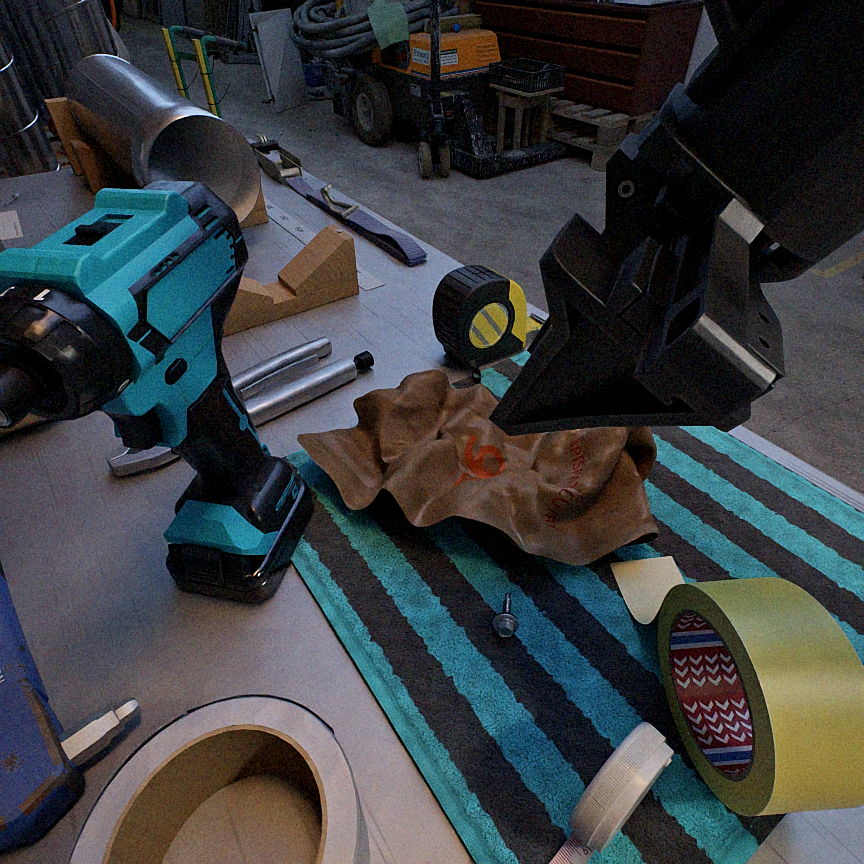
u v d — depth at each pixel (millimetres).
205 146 809
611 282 136
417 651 319
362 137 4203
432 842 258
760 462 427
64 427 475
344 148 4153
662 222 169
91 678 317
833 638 227
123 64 831
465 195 3415
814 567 358
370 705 302
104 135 742
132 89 713
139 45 7500
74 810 271
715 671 289
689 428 456
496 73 3703
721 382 103
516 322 525
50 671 320
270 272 683
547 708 296
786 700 215
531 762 277
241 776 276
